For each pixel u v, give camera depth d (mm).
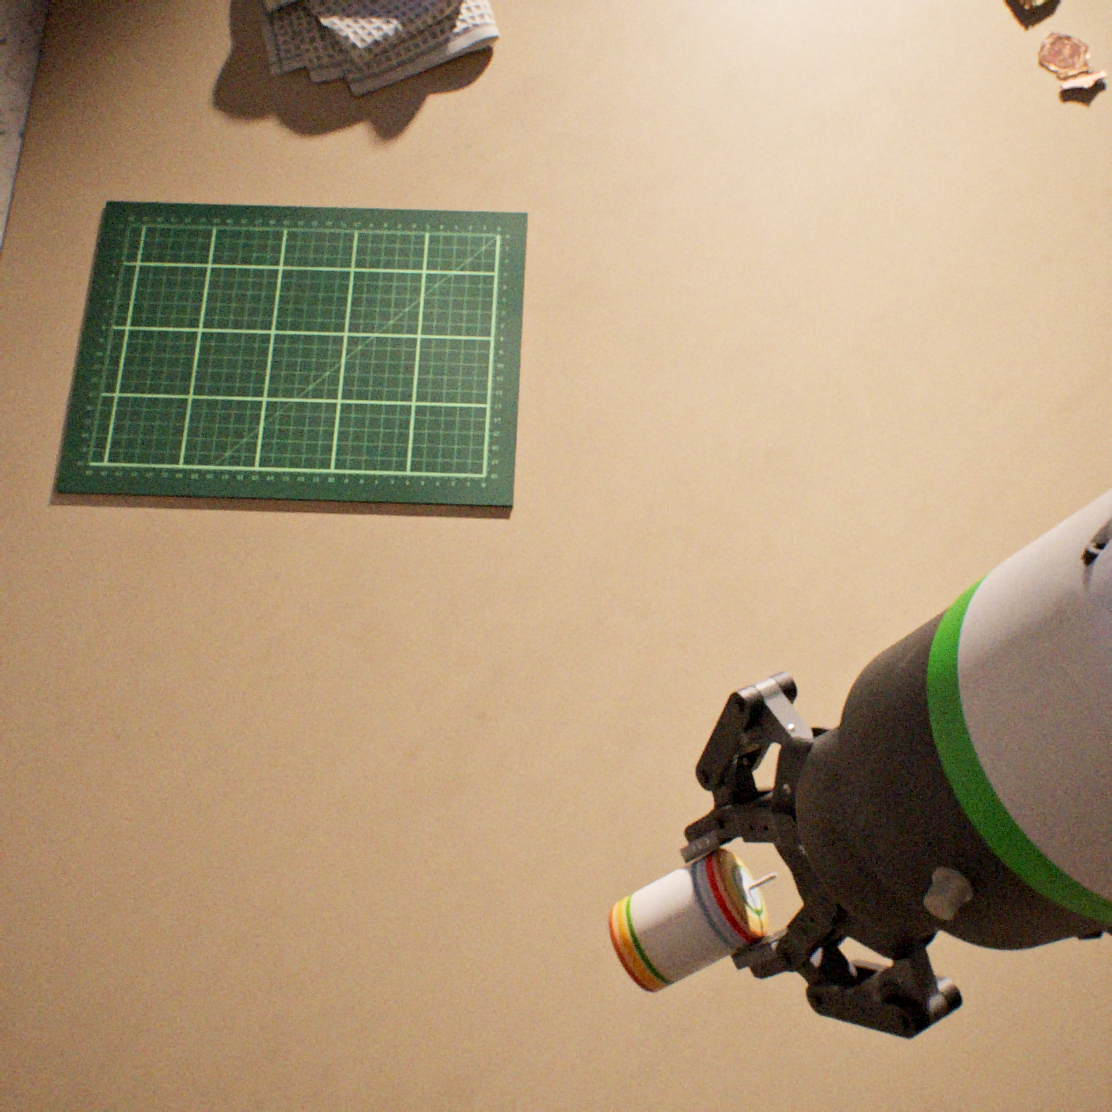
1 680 813
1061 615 308
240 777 793
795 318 896
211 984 753
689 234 919
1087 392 878
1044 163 938
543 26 979
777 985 753
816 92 959
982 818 337
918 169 937
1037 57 969
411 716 805
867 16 982
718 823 518
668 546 842
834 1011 487
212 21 981
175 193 931
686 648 819
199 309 896
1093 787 304
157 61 969
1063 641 306
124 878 773
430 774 793
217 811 786
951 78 963
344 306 897
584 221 922
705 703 807
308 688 811
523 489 855
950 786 347
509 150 942
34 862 776
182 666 816
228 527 846
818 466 860
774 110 954
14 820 784
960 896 355
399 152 942
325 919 765
